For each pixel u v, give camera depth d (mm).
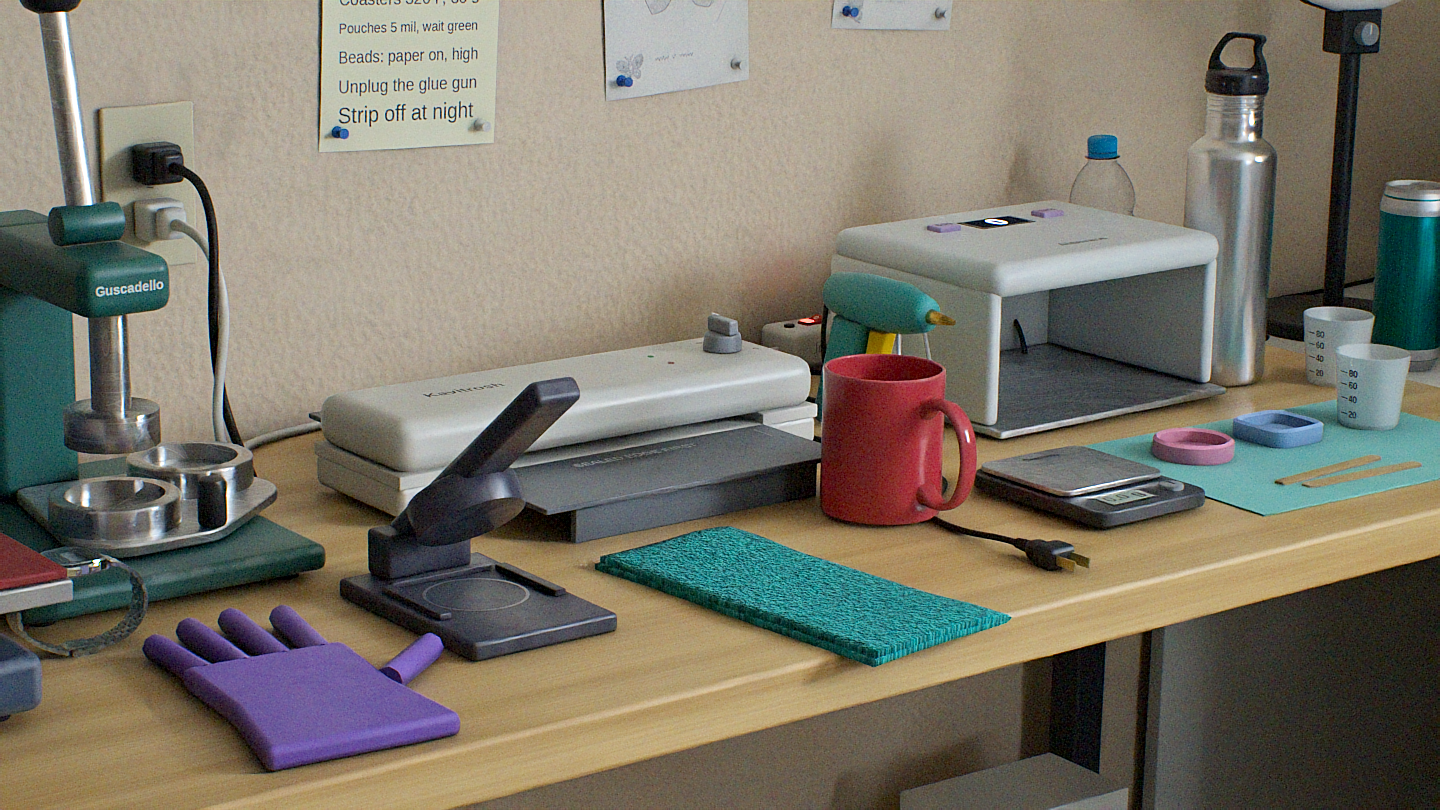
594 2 2210
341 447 1934
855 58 2381
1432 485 2027
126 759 1473
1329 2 2521
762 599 1721
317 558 1766
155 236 1990
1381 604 2910
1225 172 2256
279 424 2114
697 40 2276
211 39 2017
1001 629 1728
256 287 2079
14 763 1465
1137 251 2181
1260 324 2296
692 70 2278
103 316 1709
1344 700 2905
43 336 1831
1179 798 2778
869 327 2118
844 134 2391
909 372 1947
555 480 1895
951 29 2440
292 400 2117
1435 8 2823
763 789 2486
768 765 2484
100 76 1971
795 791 2509
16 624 1599
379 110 2110
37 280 1742
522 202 2206
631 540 1863
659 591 1760
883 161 2423
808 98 2359
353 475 1917
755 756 2472
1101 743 2742
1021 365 2319
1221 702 2787
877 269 2198
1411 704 2975
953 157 2471
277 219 2078
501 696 1573
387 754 1486
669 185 2290
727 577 1763
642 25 2240
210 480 1755
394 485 1876
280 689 1536
